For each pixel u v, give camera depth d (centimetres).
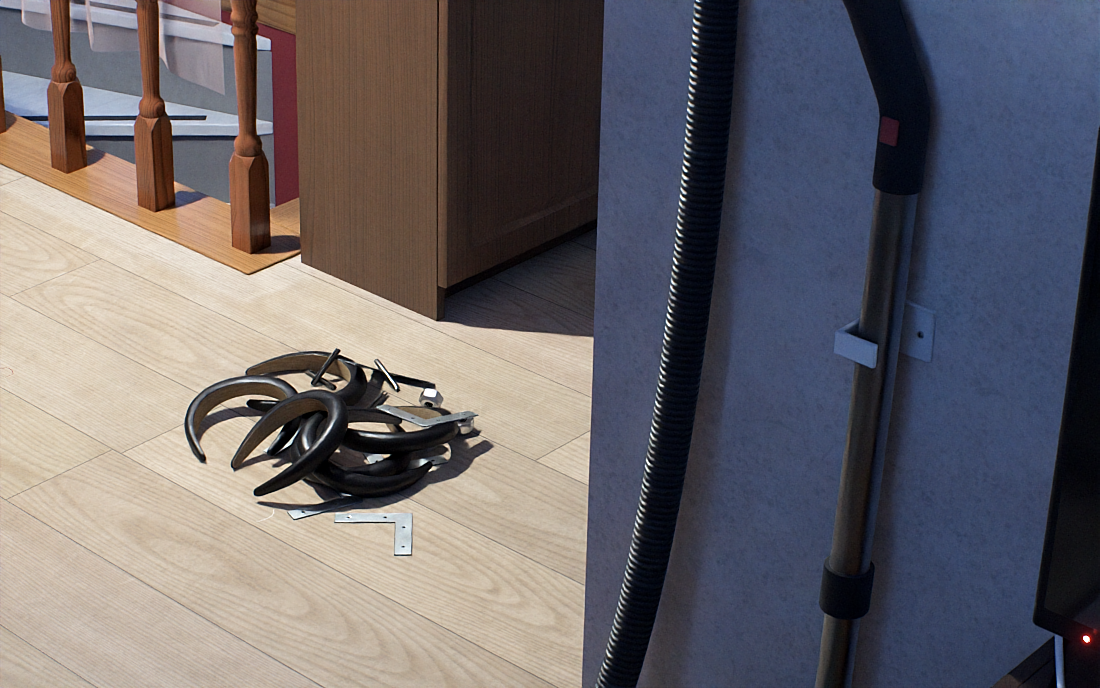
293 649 293.3
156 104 395.5
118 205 405.3
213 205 405.9
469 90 355.8
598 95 380.4
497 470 332.2
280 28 530.9
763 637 235.3
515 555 313.3
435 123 355.9
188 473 329.5
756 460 227.8
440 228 363.3
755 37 210.2
